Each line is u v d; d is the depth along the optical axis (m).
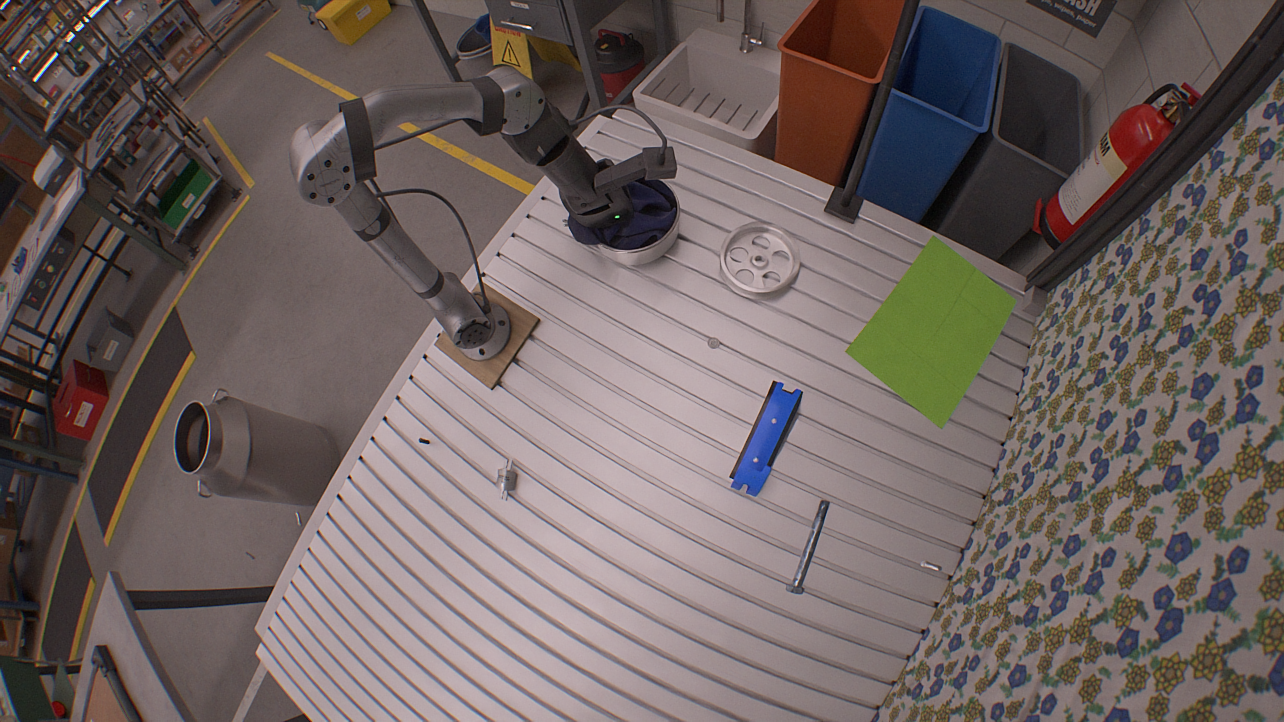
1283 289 0.200
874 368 0.716
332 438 1.369
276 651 0.440
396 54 2.500
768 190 0.886
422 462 0.655
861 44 1.489
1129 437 0.350
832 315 0.764
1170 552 0.214
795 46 1.232
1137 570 0.238
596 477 0.651
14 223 0.999
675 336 0.757
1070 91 1.129
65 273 1.492
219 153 2.264
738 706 0.467
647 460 0.663
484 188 1.903
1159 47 0.716
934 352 0.722
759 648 0.515
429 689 0.457
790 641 0.518
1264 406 0.186
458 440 0.676
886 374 0.710
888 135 1.181
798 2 1.537
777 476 0.655
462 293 0.648
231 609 0.957
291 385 1.475
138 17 2.162
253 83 2.654
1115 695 0.167
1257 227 0.249
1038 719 0.216
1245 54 0.257
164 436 1.296
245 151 2.226
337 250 1.789
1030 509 0.465
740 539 0.601
